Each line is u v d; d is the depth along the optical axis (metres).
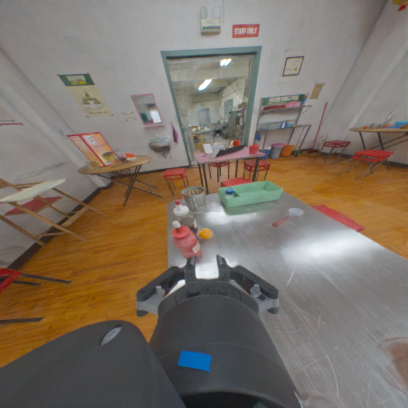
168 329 0.064
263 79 2.231
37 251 1.296
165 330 0.065
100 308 0.825
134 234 1.376
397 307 0.244
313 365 0.198
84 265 1.107
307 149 3.552
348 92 2.492
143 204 1.899
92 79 1.857
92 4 1.443
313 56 2.132
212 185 2.237
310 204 1.536
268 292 0.113
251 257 0.358
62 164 1.870
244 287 0.142
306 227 0.432
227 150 1.335
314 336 0.223
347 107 2.464
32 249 1.268
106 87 1.943
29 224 1.307
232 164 3.154
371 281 0.284
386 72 1.958
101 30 1.576
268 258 0.351
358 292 0.269
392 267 0.304
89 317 0.790
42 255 1.246
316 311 0.250
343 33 1.998
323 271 0.310
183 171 1.794
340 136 2.697
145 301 0.109
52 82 1.807
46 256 1.231
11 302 0.906
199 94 7.818
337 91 2.602
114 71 1.840
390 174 1.984
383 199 1.490
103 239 1.355
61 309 0.841
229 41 1.837
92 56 1.707
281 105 2.379
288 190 1.858
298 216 0.481
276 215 0.497
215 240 0.421
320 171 2.320
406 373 0.184
